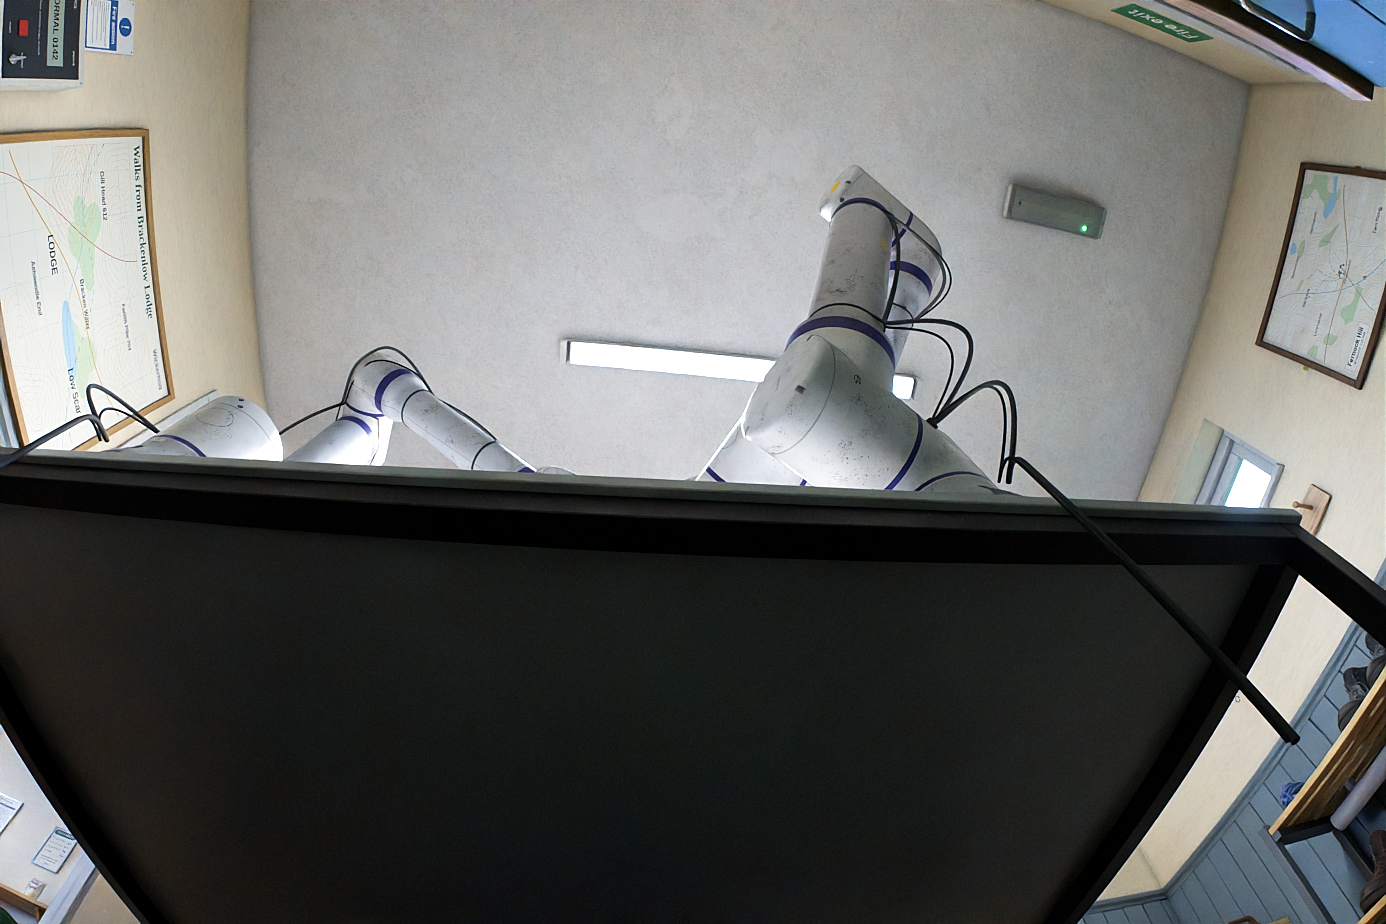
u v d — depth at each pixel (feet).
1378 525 4.497
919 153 6.513
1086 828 2.927
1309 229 5.303
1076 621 2.312
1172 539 2.015
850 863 2.932
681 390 7.660
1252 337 6.292
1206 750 6.370
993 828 2.863
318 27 5.811
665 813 2.724
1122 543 2.017
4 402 3.584
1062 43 5.915
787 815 2.744
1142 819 2.737
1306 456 5.474
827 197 3.981
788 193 6.722
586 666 2.354
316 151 6.394
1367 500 4.651
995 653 2.365
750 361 7.329
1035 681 2.438
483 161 6.534
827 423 2.502
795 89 6.254
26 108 3.265
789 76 6.197
